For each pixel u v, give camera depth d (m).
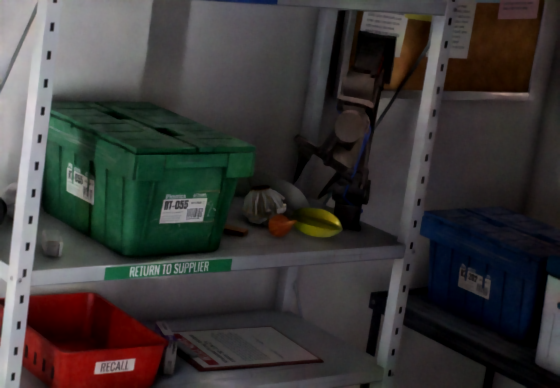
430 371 4.132
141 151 2.829
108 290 3.387
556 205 4.099
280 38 3.496
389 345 3.382
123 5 3.210
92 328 3.279
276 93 3.533
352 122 3.070
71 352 2.913
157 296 3.477
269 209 3.276
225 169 2.970
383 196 3.840
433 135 3.288
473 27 3.855
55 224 3.071
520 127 4.090
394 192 3.861
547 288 3.413
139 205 2.885
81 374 2.948
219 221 3.025
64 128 3.016
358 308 3.893
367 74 3.131
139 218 2.897
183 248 2.993
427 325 3.630
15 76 3.096
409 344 4.050
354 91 3.113
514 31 3.952
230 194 3.017
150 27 3.267
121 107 3.187
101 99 3.239
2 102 3.093
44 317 3.228
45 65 2.646
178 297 3.516
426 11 3.180
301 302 3.763
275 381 3.212
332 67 3.618
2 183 3.145
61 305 3.248
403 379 4.073
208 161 2.932
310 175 3.620
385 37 3.319
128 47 3.246
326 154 3.147
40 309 3.219
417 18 3.724
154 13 3.263
